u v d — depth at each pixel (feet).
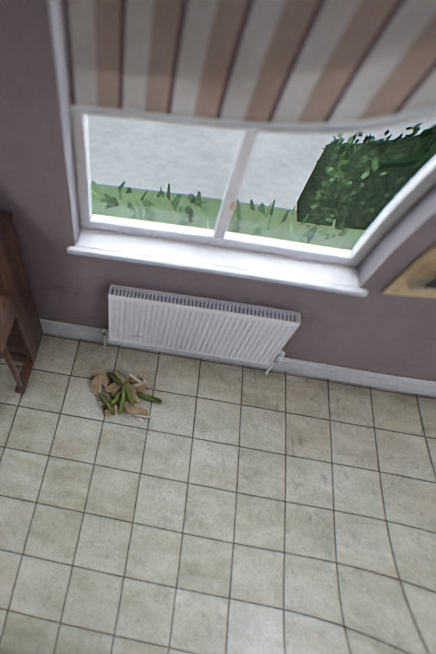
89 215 6.845
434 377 8.215
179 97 4.541
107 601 7.082
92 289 7.909
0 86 4.751
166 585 7.177
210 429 8.481
